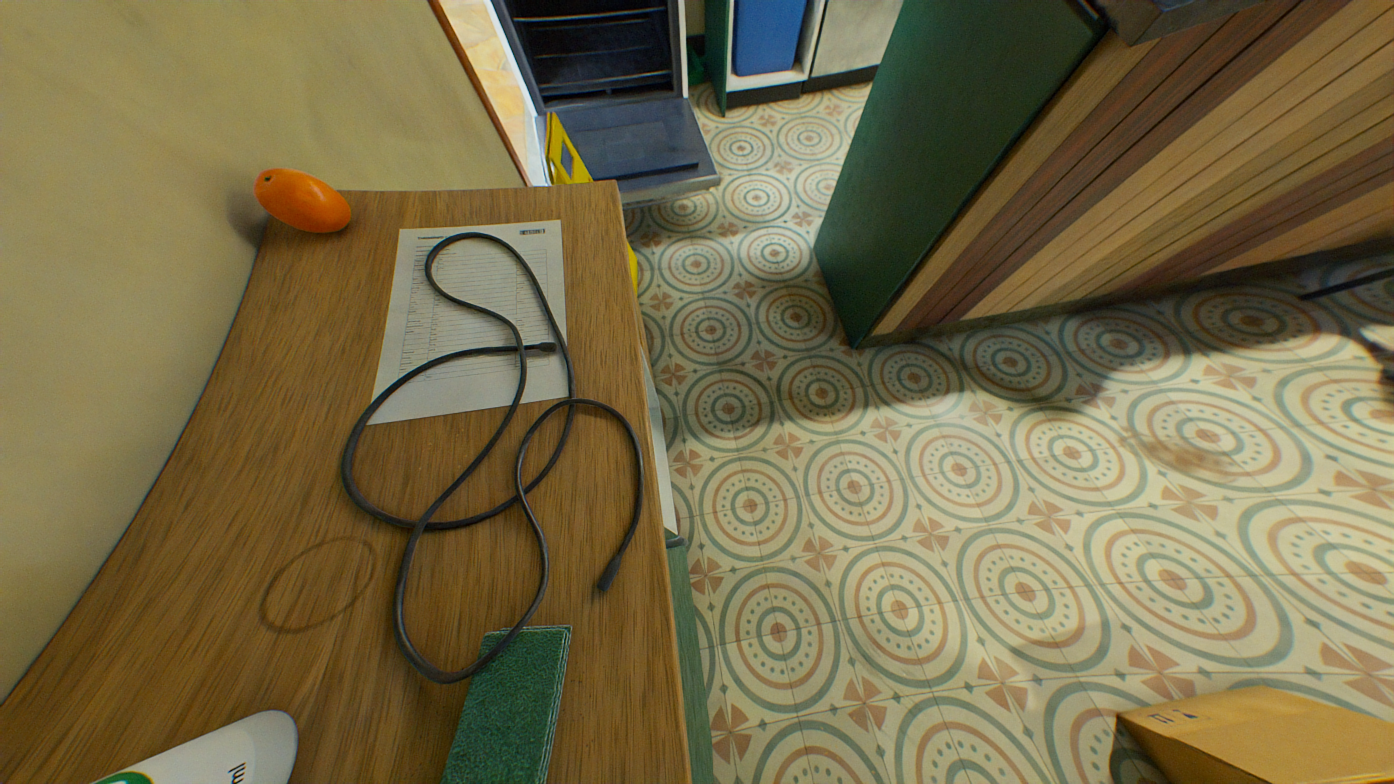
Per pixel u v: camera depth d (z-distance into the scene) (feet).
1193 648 3.634
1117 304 5.128
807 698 3.376
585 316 1.467
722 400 4.576
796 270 5.445
